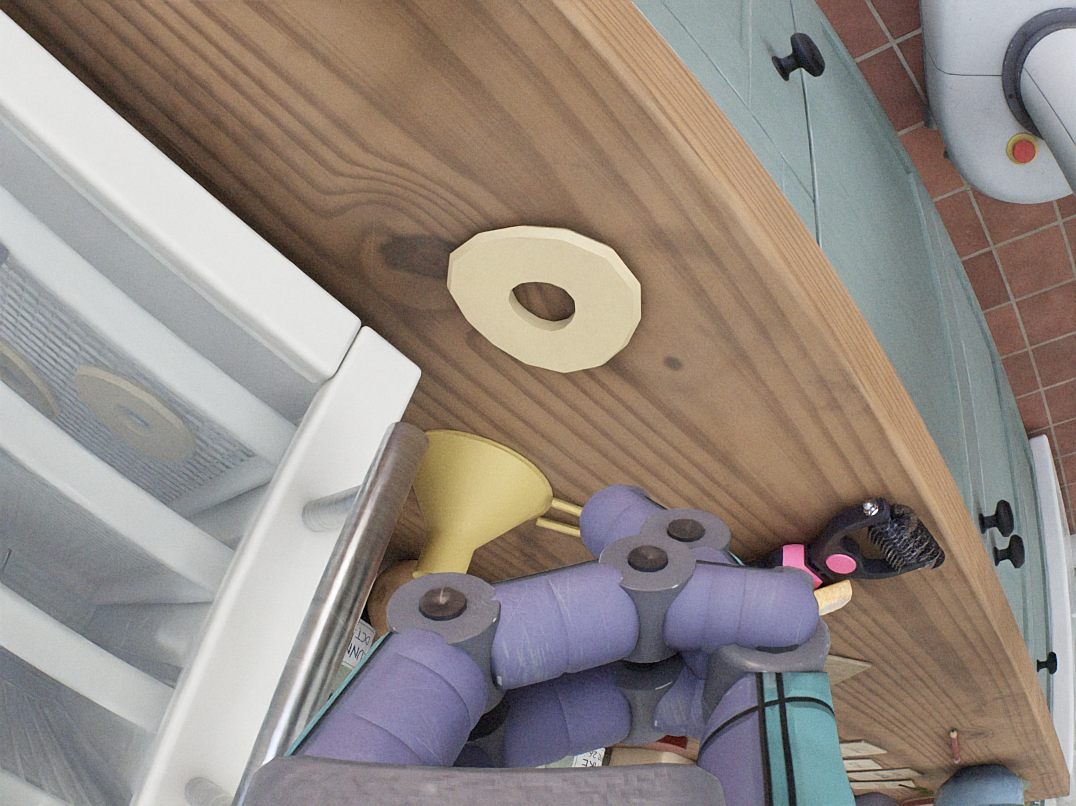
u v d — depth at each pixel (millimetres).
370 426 222
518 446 300
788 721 57
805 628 66
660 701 75
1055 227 991
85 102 172
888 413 231
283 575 186
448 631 63
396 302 247
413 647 60
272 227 232
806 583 70
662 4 302
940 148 975
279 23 165
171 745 146
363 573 157
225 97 190
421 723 54
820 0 859
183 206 192
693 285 205
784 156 357
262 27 167
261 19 165
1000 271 1110
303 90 183
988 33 595
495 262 212
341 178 207
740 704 61
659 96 164
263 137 200
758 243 187
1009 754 568
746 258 191
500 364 259
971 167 738
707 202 180
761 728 57
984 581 315
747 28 417
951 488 289
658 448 275
